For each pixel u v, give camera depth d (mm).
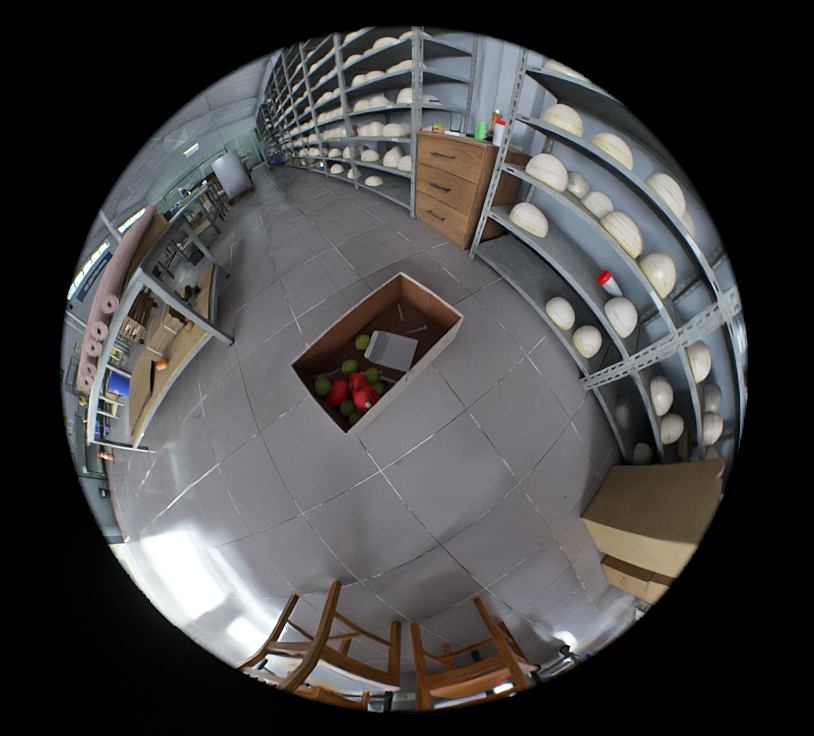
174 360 627
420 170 761
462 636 307
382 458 697
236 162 1273
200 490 573
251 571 437
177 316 645
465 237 943
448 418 744
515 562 504
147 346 493
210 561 380
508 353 831
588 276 575
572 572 396
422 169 745
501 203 783
